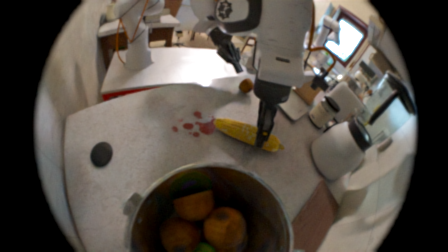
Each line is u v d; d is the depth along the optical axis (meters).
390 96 0.149
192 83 0.434
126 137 0.264
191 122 0.344
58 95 0.185
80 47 0.326
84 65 0.405
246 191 0.167
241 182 0.161
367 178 0.309
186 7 1.466
